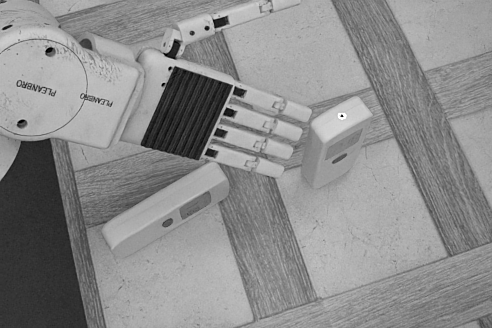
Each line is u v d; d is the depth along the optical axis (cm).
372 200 71.8
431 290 66.9
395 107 77.1
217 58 80.9
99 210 72.0
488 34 81.6
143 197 72.6
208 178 67.4
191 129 55.5
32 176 149.6
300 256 69.1
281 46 81.5
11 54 42.6
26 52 42.9
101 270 68.9
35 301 136.2
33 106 44.5
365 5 84.1
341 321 65.8
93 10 84.8
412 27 82.3
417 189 72.2
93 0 85.6
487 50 80.5
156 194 66.8
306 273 68.2
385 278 67.7
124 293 67.7
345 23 82.9
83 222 71.4
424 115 76.5
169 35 52.9
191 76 53.6
